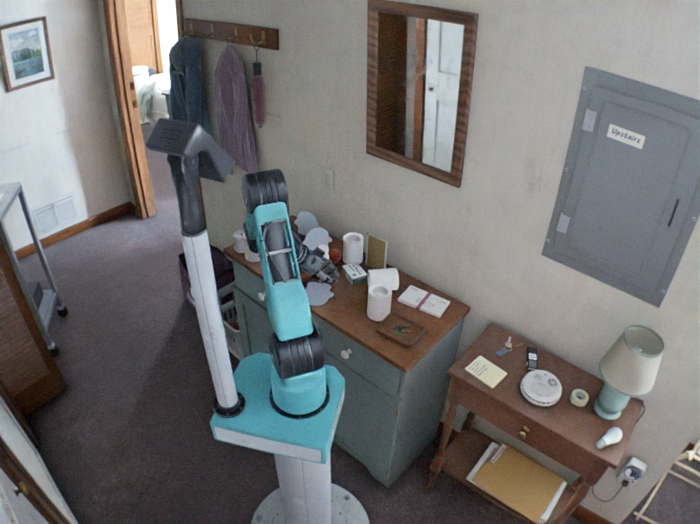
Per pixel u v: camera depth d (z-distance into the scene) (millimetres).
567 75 1175
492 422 1450
